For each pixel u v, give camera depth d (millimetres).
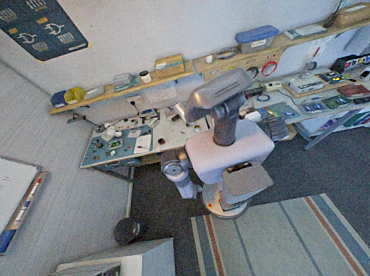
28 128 933
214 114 310
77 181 1171
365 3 818
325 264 1104
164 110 1407
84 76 1049
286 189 1477
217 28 891
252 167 416
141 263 780
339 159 1529
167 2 755
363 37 998
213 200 1350
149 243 1258
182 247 1388
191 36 911
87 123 1454
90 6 730
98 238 1218
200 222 1477
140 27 834
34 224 831
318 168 1525
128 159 1237
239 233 1346
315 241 1194
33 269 776
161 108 1448
